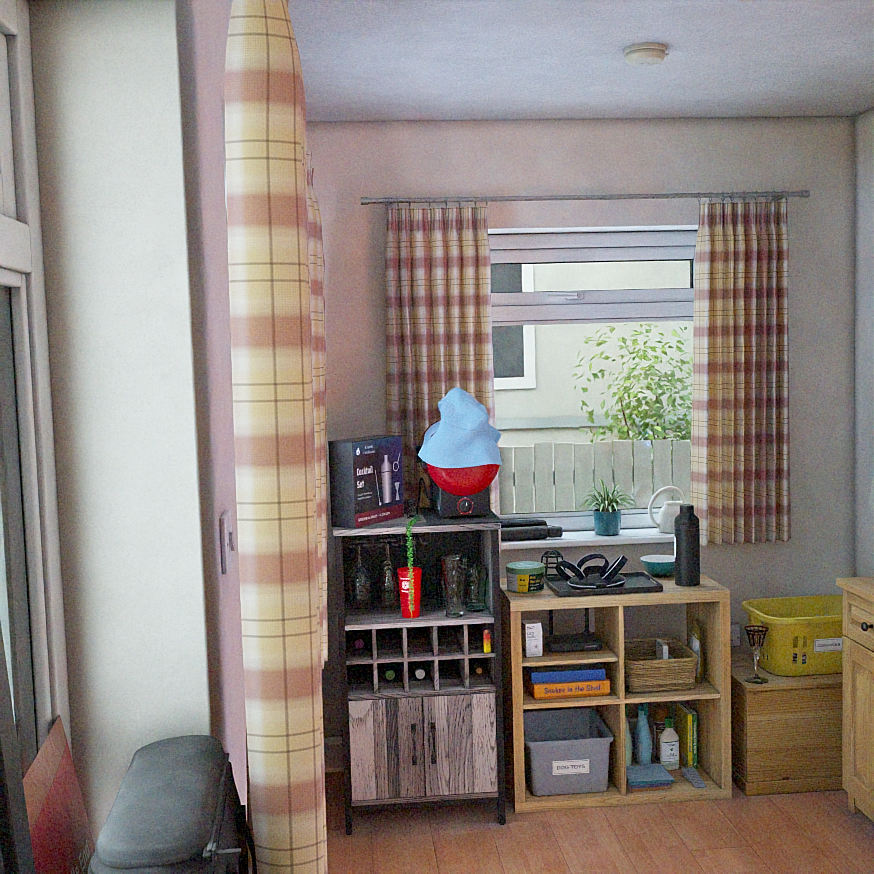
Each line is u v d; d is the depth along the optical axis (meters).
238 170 1.274
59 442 1.437
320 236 2.812
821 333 4.349
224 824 1.270
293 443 1.304
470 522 3.672
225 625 1.696
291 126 1.282
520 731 3.844
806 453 4.382
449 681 3.817
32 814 1.230
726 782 3.928
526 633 3.908
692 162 4.248
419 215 4.053
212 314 1.673
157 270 1.430
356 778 3.713
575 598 3.824
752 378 4.215
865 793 3.639
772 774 3.956
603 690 3.913
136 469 1.448
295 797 1.326
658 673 3.928
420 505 4.227
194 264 1.485
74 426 1.437
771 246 4.183
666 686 3.940
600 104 3.945
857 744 3.688
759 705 3.931
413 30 2.968
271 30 1.268
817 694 3.947
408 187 4.158
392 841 3.671
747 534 4.309
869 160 4.190
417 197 4.164
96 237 1.420
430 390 4.127
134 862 1.118
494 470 3.748
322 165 4.123
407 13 2.818
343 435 4.210
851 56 3.374
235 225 1.280
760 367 4.236
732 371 4.197
